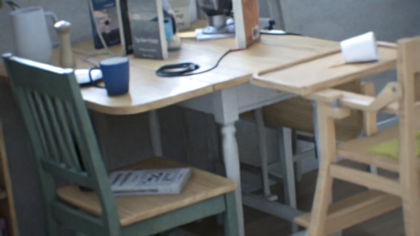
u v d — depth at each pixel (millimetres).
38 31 3680
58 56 3920
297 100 3916
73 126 3178
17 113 4043
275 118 4039
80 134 3144
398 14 5017
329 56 3510
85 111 3111
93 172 3171
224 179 3453
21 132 4063
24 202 4111
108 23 3963
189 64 3586
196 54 3721
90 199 3413
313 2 4734
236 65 3520
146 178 3463
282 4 4540
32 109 3360
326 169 3243
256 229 4288
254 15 3779
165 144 4420
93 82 3342
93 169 3164
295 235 3706
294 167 4720
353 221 3423
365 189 4566
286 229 4256
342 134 3771
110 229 3211
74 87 3082
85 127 3119
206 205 3381
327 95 3088
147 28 3698
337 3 4809
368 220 4253
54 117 3269
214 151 4295
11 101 4023
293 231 4196
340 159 4929
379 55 3453
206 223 4402
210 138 4276
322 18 4774
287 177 4141
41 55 3696
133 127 4326
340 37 4846
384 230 4146
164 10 3784
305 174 4813
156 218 3297
